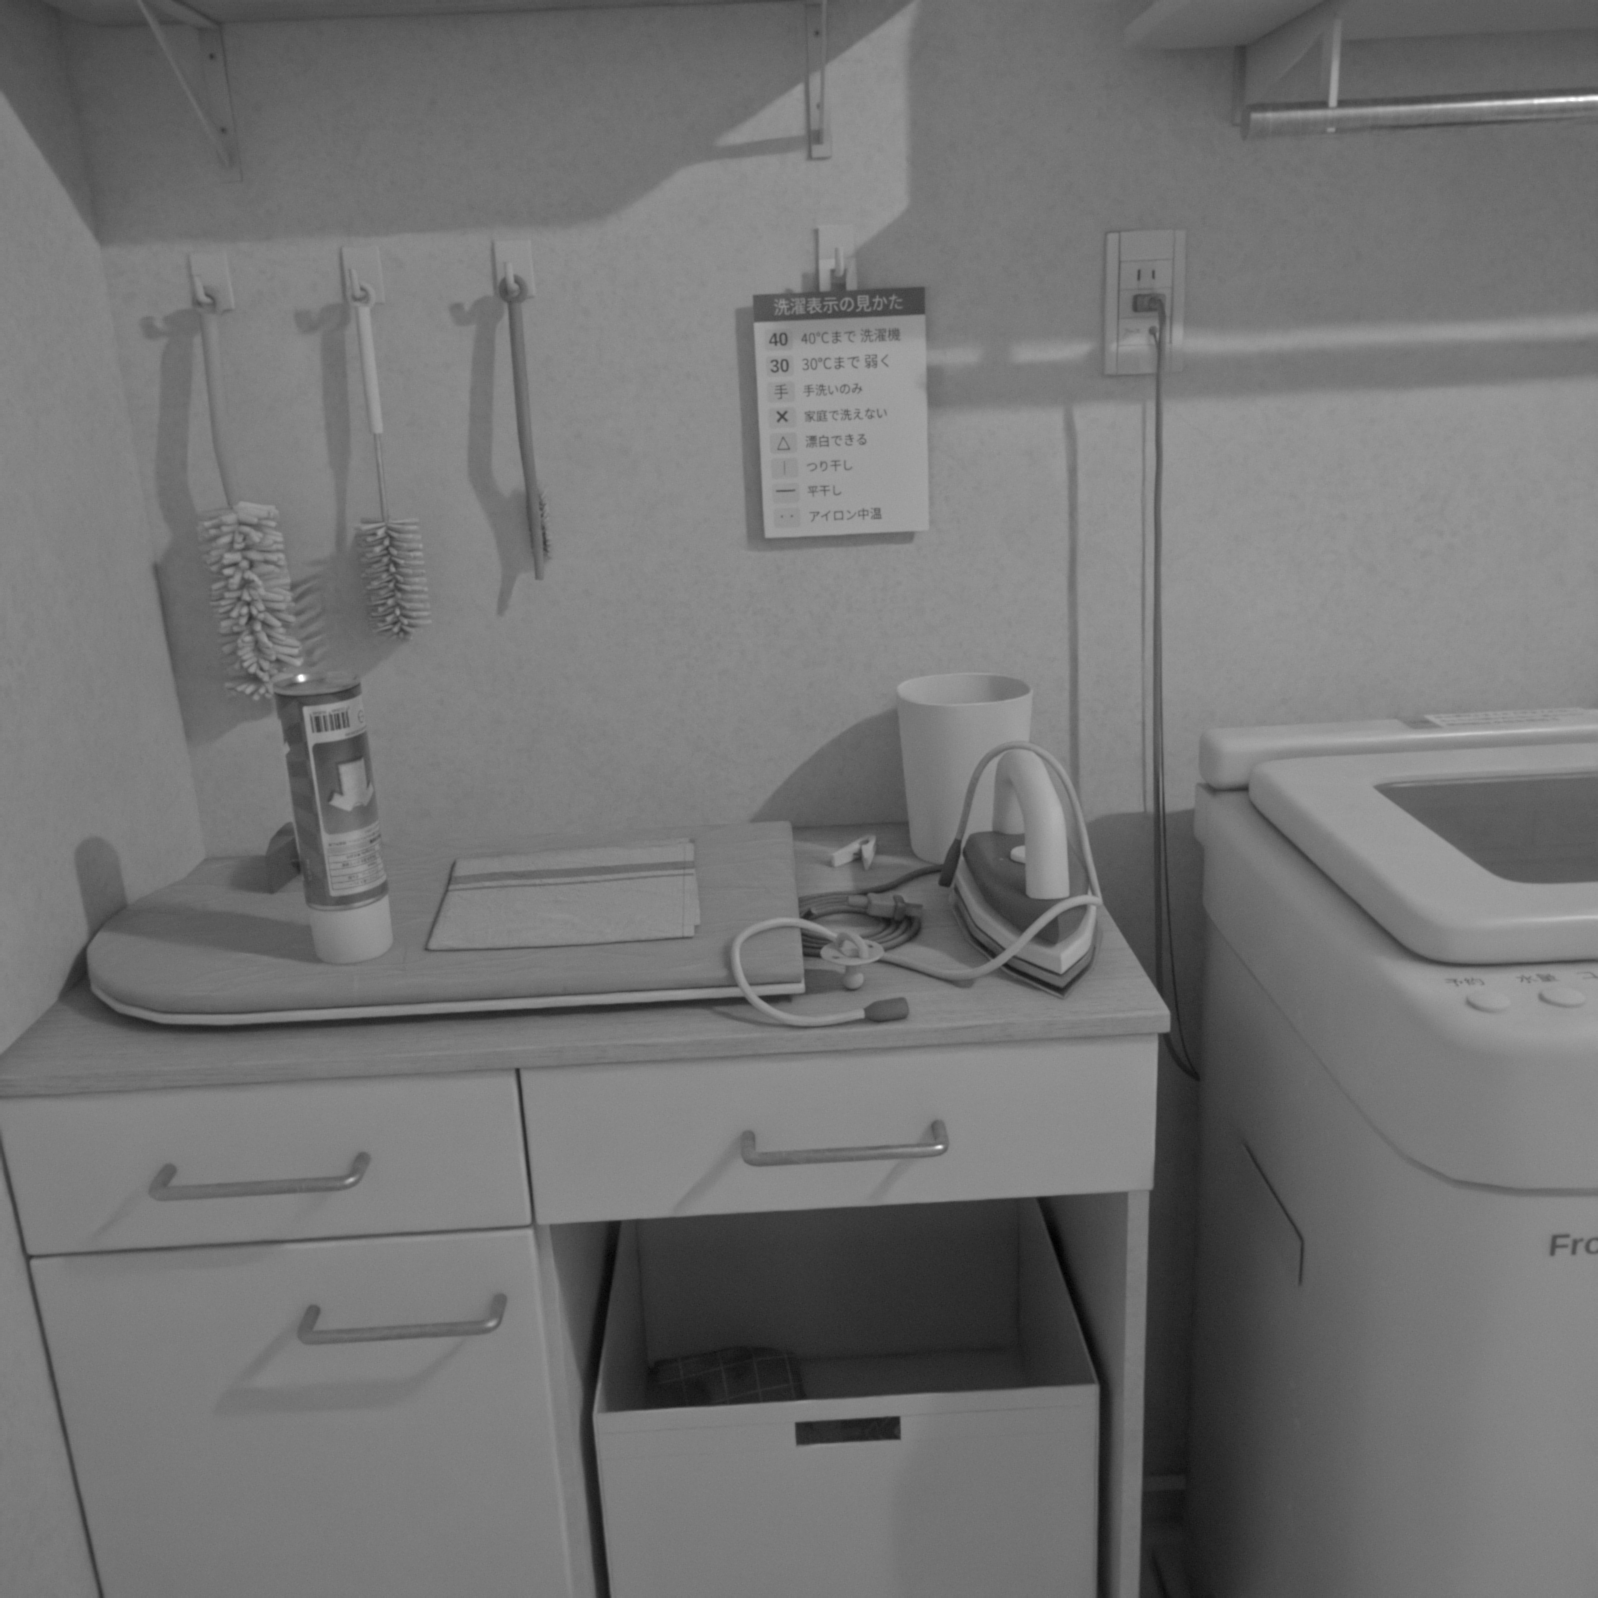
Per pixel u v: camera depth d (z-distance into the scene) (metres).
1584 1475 0.971
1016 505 1.383
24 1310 1.076
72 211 1.244
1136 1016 1.041
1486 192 1.316
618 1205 1.078
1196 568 1.406
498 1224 1.079
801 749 1.445
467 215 1.294
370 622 1.362
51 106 1.217
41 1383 1.095
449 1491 1.146
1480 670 1.444
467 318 1.319
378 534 1.312
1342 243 1.324
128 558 1.315
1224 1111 1.326
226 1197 1.027
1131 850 1.487
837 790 1.459
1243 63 1.269
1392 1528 1.025
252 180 1.281
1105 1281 1.210
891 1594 1.244
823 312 1.314
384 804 1.448
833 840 1.421
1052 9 1.262
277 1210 1.070
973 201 1.304
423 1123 1.053
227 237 1.294
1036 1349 1.483
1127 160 1.298
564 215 1.297
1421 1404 0.981
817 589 1.400
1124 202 1.308
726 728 1.437
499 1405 1.125
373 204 1.289
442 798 1.448
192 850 1.424
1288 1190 1.166
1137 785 1.467
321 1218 1.073
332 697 1.052
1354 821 1.134
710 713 1.432
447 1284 1.092
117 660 1.282
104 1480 1.133
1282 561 1.406
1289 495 1.388
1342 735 1.324
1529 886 0.994
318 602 1.388
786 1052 1.041
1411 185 1.312
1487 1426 0.964
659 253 1.308
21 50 1.172
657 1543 1.221
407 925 1.179
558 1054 1.035
